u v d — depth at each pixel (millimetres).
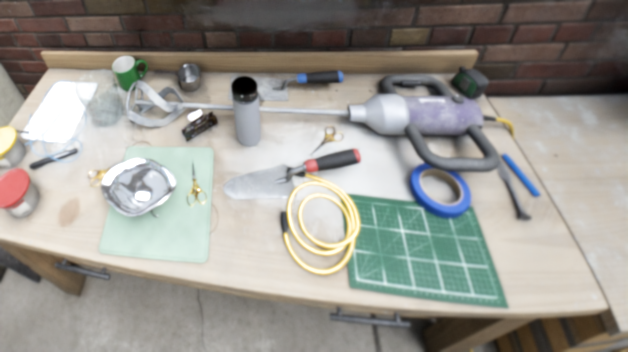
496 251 536
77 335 1068
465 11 814
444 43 882
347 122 827
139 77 1069
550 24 789
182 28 1034
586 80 858
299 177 732
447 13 828
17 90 1449
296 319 1018
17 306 1165
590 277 459
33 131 976
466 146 712
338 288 547
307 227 642
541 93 915
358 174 711
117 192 713
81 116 999
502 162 660
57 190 804
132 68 1020
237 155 807
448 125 700
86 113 1009
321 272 567
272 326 1013
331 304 545
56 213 753
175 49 1097
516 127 839
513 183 623
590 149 739
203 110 945
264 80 999
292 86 961
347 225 624
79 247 680
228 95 976
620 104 810
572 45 805
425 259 552
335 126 825
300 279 570
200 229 673
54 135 951
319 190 699
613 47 783
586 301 435
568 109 842
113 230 699
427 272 535
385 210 637
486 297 483
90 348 1032
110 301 1146
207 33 1025
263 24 963
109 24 1085
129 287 1179
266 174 751
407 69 910
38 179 838
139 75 1072
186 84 992
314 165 687
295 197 696
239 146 827
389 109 735
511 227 560
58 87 1127
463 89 816
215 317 1061
